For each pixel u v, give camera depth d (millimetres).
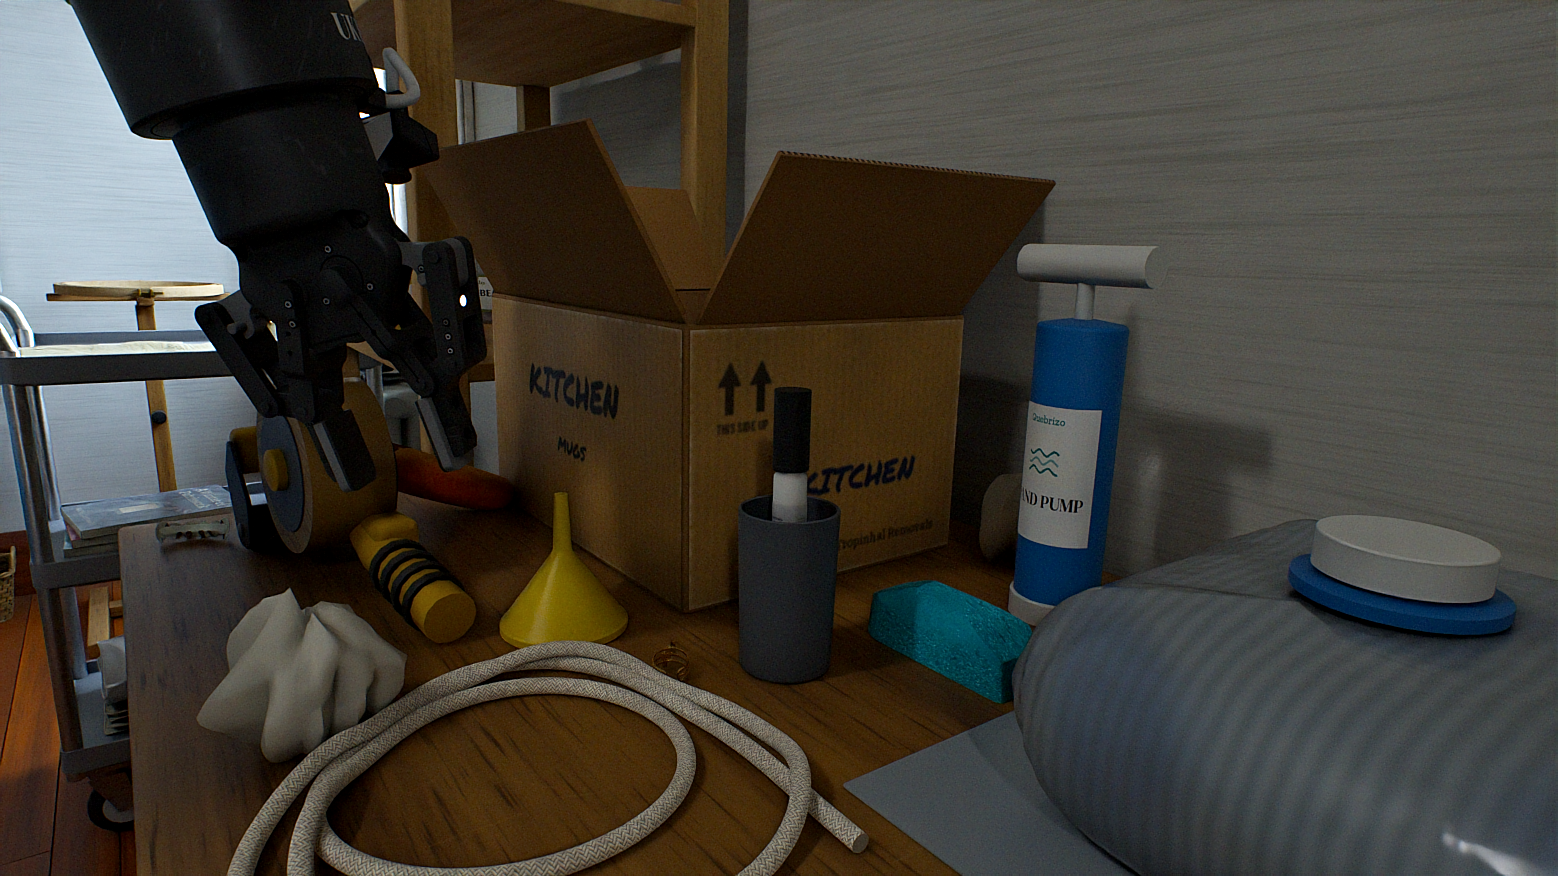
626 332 550
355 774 355
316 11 367
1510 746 233
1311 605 327
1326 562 325
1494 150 452
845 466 589
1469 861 215
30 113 2220
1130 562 642
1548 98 434
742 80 955
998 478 637
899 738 406
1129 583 362
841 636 511
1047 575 525
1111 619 321
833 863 322
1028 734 333
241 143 365
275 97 371
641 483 556
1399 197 486
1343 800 238
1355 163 501
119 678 1492
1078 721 309
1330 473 528
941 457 645
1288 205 531
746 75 949
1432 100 470
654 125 1113
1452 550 310
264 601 380
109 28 344
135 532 648
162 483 2247
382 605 534
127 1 338
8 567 2322
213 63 345
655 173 1123
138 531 650
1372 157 494
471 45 1014
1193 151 573
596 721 413
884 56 784
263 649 366
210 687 432
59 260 2302
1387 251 493
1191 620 306
